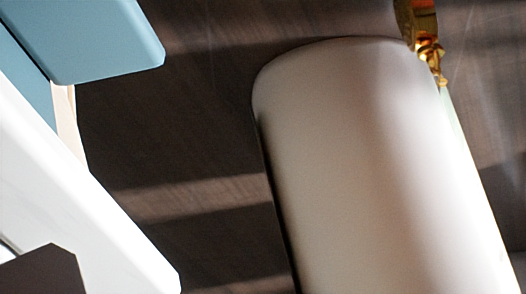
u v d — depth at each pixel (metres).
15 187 0.136
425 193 0.335
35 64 0.162
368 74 0.357
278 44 0.365
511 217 0.534
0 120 0.122
